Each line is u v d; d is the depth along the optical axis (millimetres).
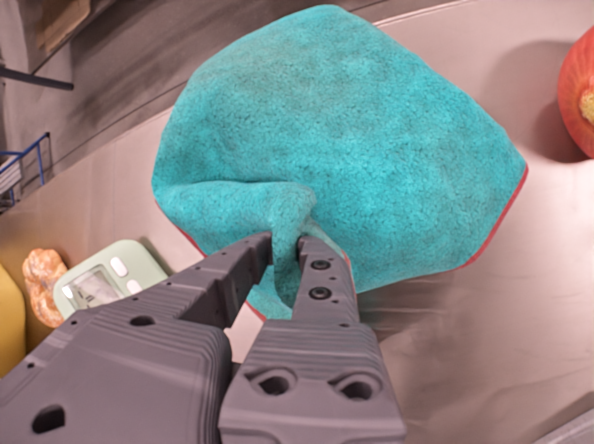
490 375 172
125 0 1534
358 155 138
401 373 191
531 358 162
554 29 138
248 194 118
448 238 134
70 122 1774
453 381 180
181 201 131
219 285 84
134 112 1566
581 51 100
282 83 144
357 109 144
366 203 136
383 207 134
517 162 138
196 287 79
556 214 151
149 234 245
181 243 234
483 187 135
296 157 140
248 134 142
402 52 144
